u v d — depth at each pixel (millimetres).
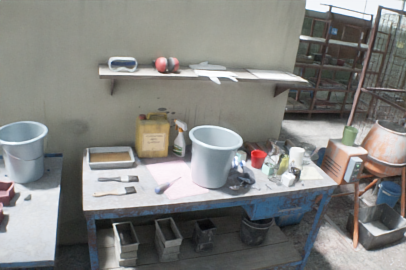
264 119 2404
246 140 2432
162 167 1904
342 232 2856
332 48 6663
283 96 2371
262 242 2355
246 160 2123
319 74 5288
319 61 5592
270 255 2244
